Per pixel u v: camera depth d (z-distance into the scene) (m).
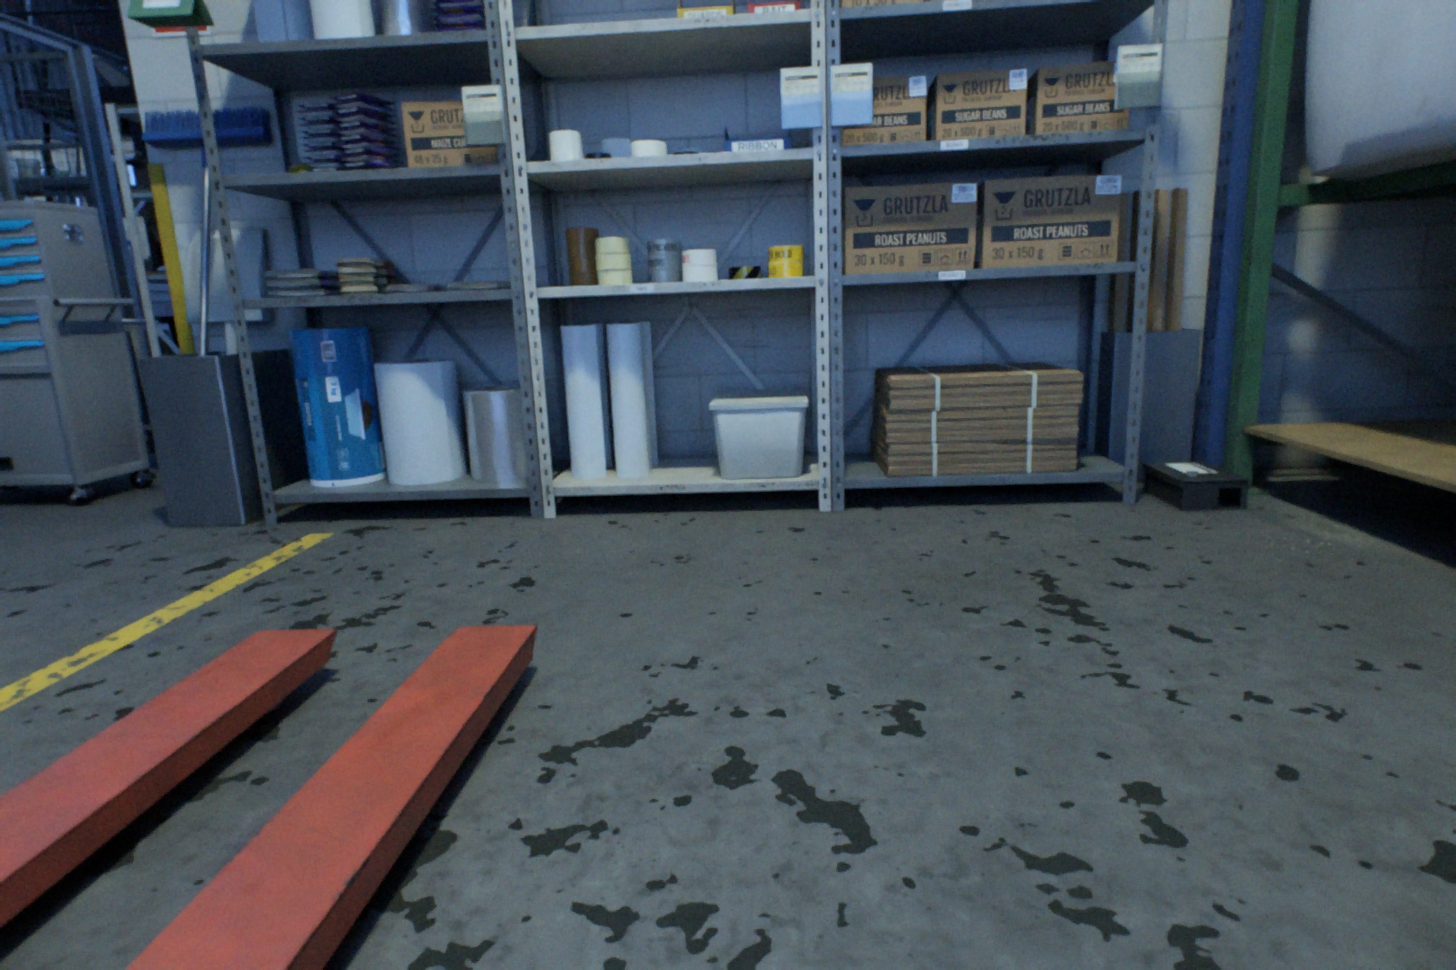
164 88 2.983
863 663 1.572
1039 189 2.550
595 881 1.012
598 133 2.925
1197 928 0.905
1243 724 1.310
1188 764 1.207
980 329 2.976
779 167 2.622
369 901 0.996
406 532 2.640
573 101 2.909
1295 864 0.998
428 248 3.040
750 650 1.650
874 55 2.776
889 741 1.296
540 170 2.529
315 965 0.832
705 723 1.374
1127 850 1.031
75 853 1.022
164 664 1.708
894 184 2.901
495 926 0.947
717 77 2.866
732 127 2.895
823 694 1.456
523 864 1.048
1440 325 2.893
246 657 1.496
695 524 2.592
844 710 1.398
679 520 2.647
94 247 3.292
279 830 0.990
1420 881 0.966
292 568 2.315
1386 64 2.010
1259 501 2.594
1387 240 2.848
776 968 0.871
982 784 1.176
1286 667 1.494
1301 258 2.874
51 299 3.101
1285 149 2.809
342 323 3.115
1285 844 1.033
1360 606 1.754
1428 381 2.932
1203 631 1.658
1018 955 0.876
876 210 2.585
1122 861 1.012
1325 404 2.966
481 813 1.157
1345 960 0.860
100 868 1.083
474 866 1.049
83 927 0.980
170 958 0.803
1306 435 2.486
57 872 0.998
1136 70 2.365
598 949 0.906
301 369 2.813
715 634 1.735
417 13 2.620
